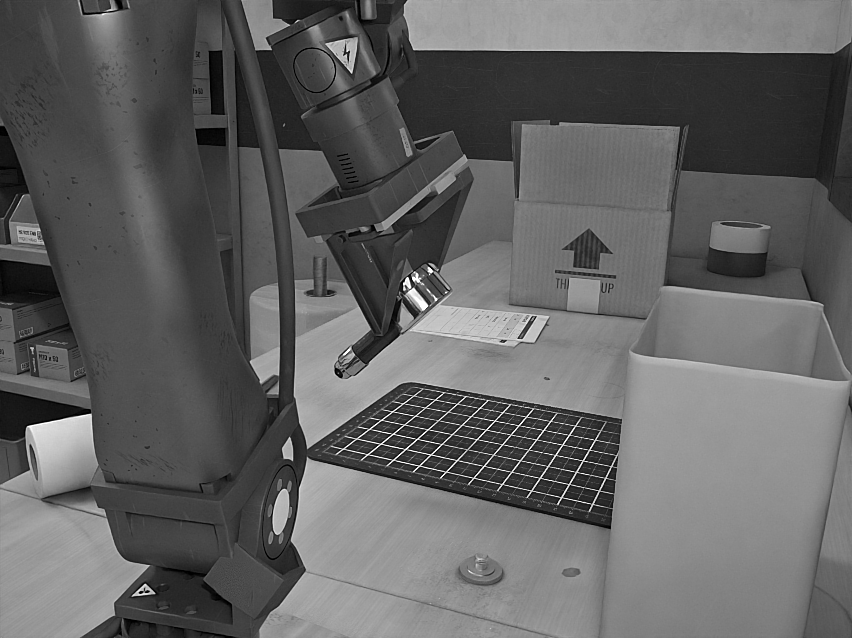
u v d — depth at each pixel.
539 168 1.186
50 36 0.223
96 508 0.600
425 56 1.845
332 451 0.705
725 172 1.666
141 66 0.235
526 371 0.945
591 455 0.712
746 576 0.359
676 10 1.625
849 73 1.172
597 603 0.503
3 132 2.385
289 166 2.048
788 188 1.628
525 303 1.250
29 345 2.002
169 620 0.341
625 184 1.153
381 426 0.763
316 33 0.453
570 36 1.715
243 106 2.056
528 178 1.197
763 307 0.475
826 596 0.515
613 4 1.667
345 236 0.518
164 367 0.289
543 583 0.523
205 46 1.987
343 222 0.485
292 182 2.056
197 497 0.315
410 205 0.487
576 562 0.548
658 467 0.361
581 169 1.166
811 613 0.497
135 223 0.258
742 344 0.485
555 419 0.793
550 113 1.771
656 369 0.350
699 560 0.365
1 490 0.622
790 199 1.632
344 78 0.464
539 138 1.172
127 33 0.226
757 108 1.614
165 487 0.318
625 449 0.366
